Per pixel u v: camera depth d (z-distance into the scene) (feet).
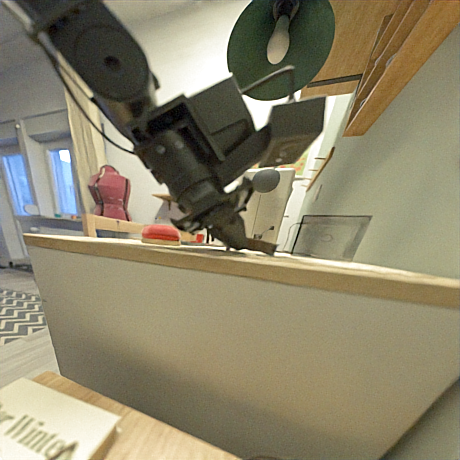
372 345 0.425
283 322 0.483
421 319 0.376
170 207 5.134
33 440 0.419
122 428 0.522
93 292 0.716
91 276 0.690
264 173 1.339
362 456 0.533
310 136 0.470
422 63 0.842
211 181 0.556
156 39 3.975
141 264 0.586
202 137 0.526
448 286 0.345
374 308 0.399
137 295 0.638
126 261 0.604
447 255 0.496
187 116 0.510
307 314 0.454
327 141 2.926
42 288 0.846
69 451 0.405
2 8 3.957
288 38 1.406
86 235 2.430
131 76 0.435
